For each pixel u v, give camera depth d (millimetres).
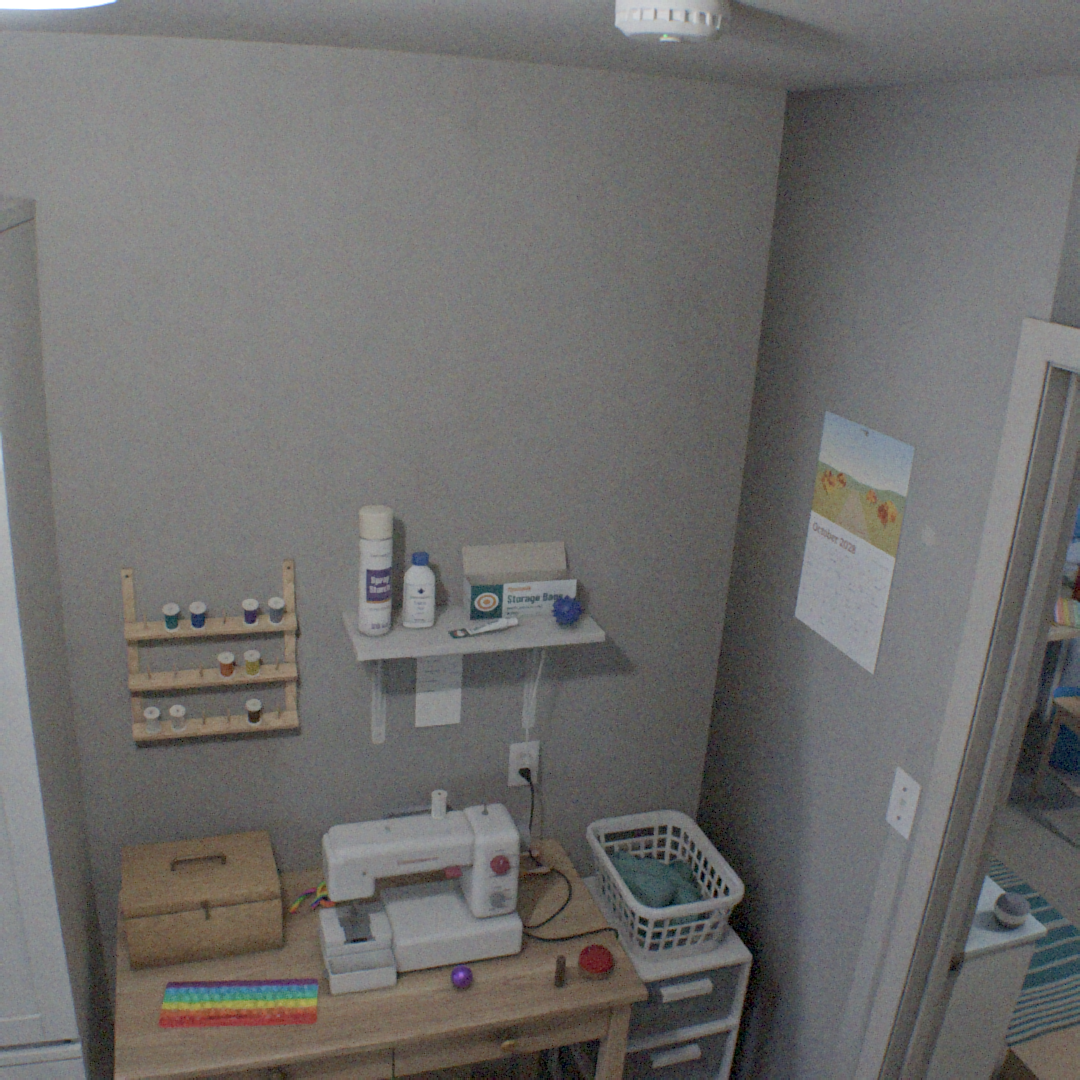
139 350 1886
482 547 2223
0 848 1567
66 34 1677
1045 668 4776
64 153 1738
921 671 1806
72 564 1972
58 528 1942
